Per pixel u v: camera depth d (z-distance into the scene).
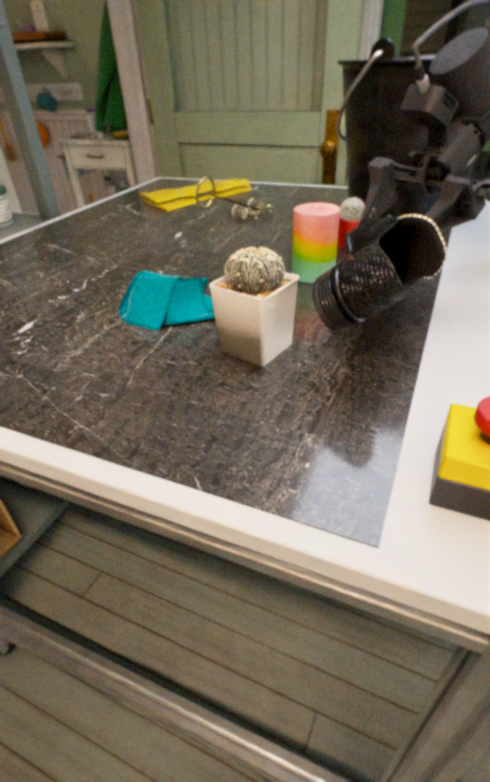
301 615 1.208
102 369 0.519
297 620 1.198
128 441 0.419
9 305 0.669
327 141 1.585
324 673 1.093
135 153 2.034
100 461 0.402
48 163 3.171
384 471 0.376
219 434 0.421
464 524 0.333
